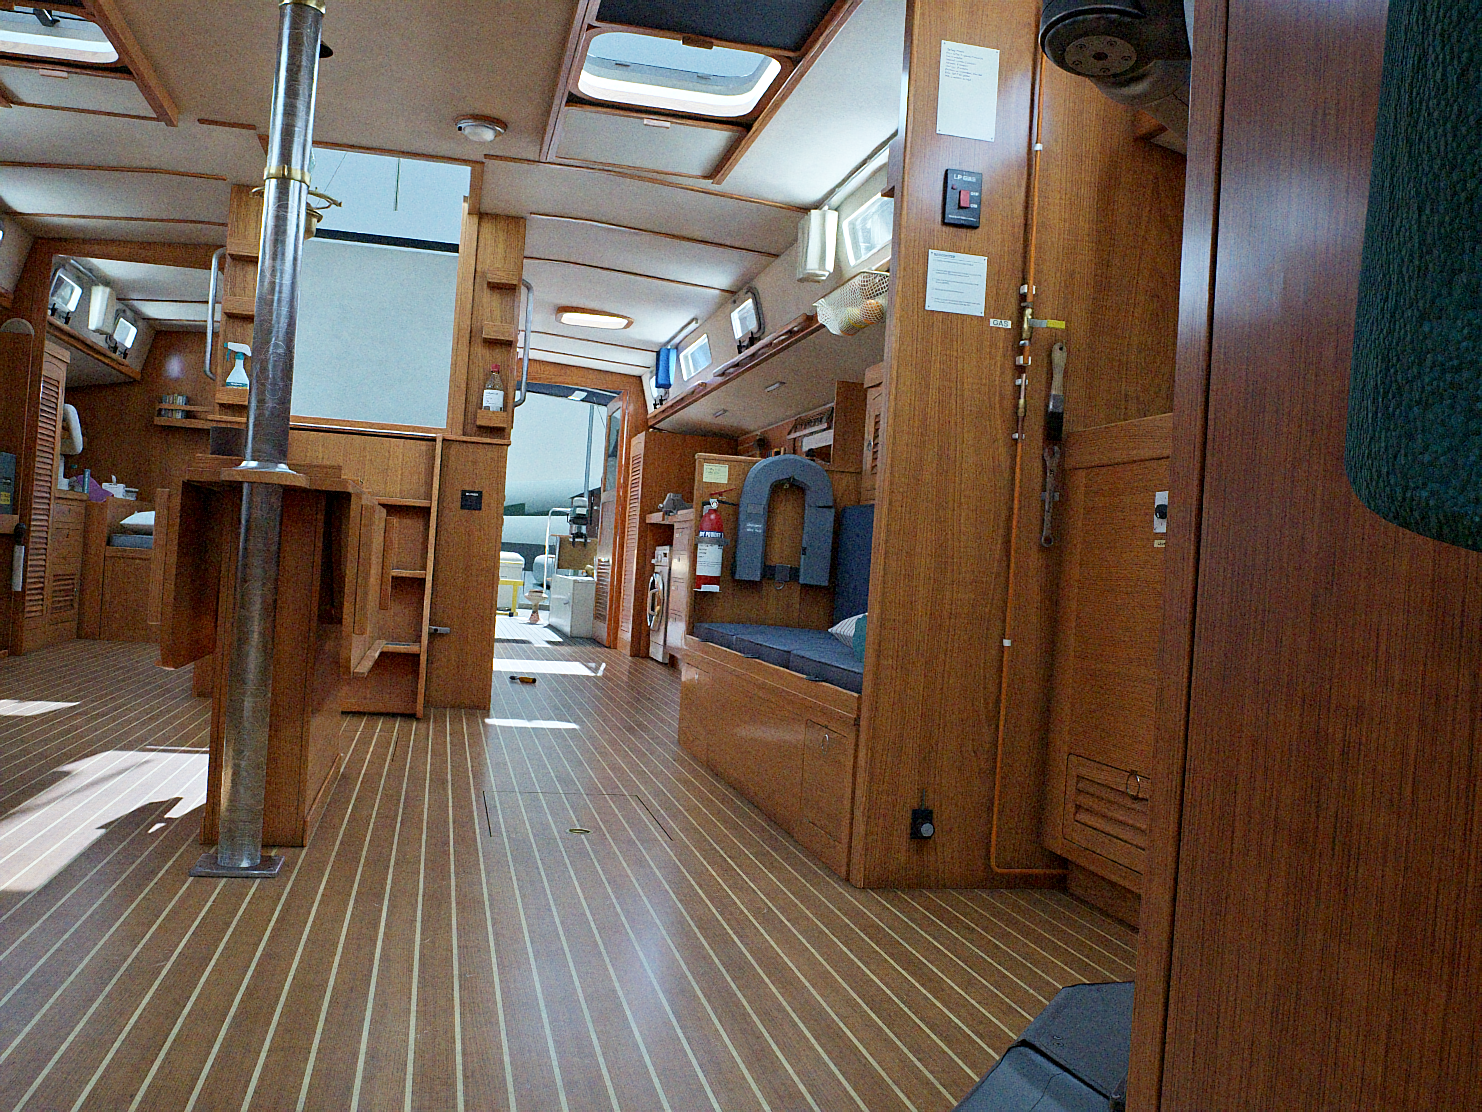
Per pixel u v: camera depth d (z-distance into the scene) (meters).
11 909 2.004
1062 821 2.557
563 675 6.752
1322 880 0.323
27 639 5.992
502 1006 1.748
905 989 1.939
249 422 2.346
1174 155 2.709
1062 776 2.570
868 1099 1.516
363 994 1.753
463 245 5.113
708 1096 1.495
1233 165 0.382
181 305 7.482
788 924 2.260
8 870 2.228
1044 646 2.645
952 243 2.596
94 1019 1.582
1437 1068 0.280
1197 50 0.405
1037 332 2.639
